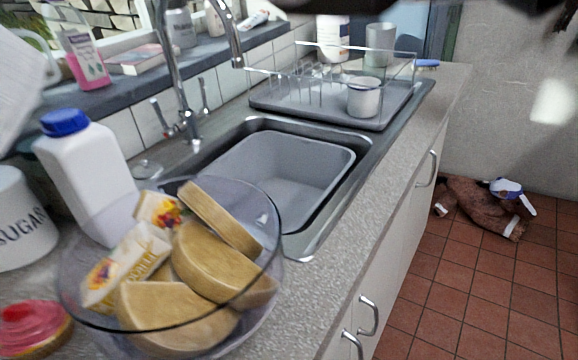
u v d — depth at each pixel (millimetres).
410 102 998
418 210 1275
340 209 643
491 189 1742
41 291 544
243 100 1088
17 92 368
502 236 1792
